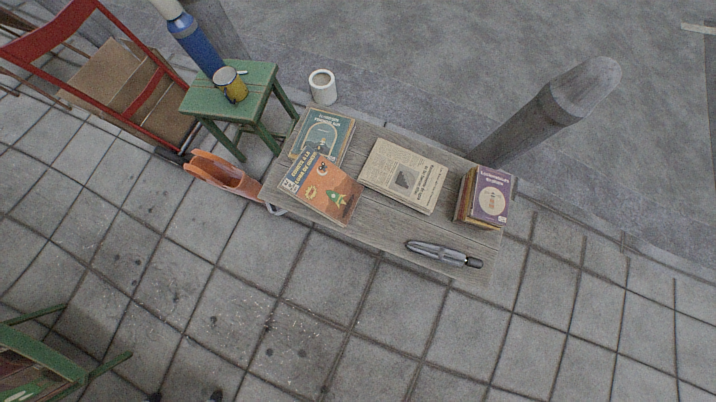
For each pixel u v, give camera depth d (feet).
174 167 3.382
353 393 2.685
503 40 4.290
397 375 2.753
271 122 3.610
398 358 2.807
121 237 3.077
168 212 3.199
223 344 2.781
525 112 1.981
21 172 3.298
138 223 3.141
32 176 3.284
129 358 2.657
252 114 2.025
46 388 1.914
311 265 3.076
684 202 3.488
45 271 2.895
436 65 4.008
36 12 4.289
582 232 3.285
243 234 3.153
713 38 4.657
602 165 3.615
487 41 4.252
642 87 4.194
